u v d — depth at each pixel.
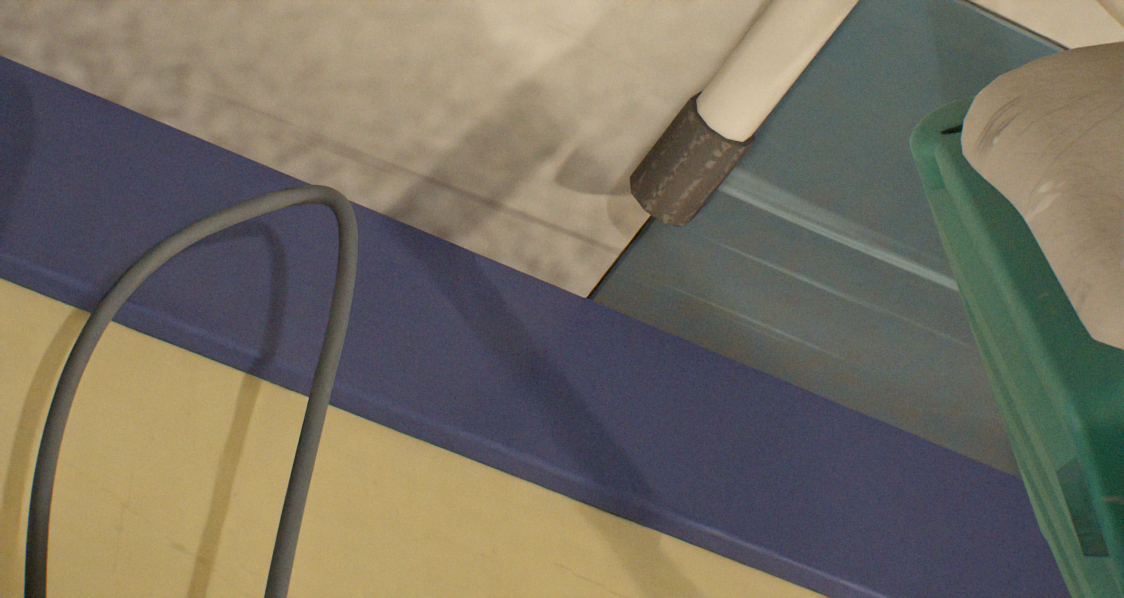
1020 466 0.096
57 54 0.957
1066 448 0.074
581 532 0.949
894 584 1.005
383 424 0.933
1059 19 0.959
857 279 1.036
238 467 0.880
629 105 0.979
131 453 0.859
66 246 0.898
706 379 1.040
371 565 0.879
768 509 0.998
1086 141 0.085
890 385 1.072
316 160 0.991
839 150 0.995
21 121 0.935
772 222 1.016
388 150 0.989
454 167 0.995
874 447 1.067
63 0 0.942
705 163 0.960
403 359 0.949
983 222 0.085
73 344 0.882
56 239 0.898
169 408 0.884
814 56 0.967
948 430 1.089
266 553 0.857
